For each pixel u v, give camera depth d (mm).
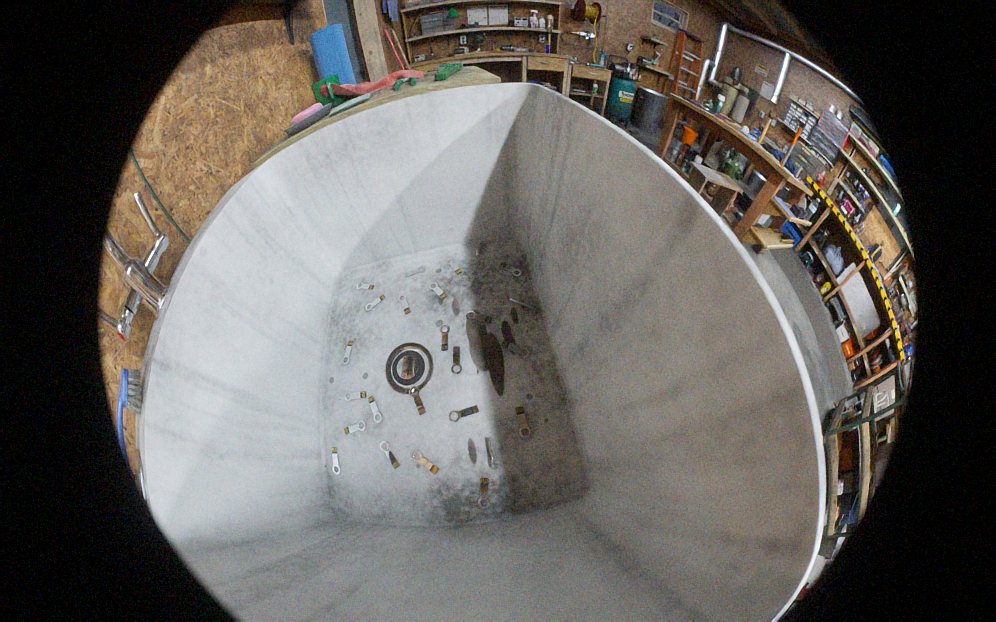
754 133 838
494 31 1484
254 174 198
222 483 82
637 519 149
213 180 155
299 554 95
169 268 91
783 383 52
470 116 283
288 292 298
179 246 108
